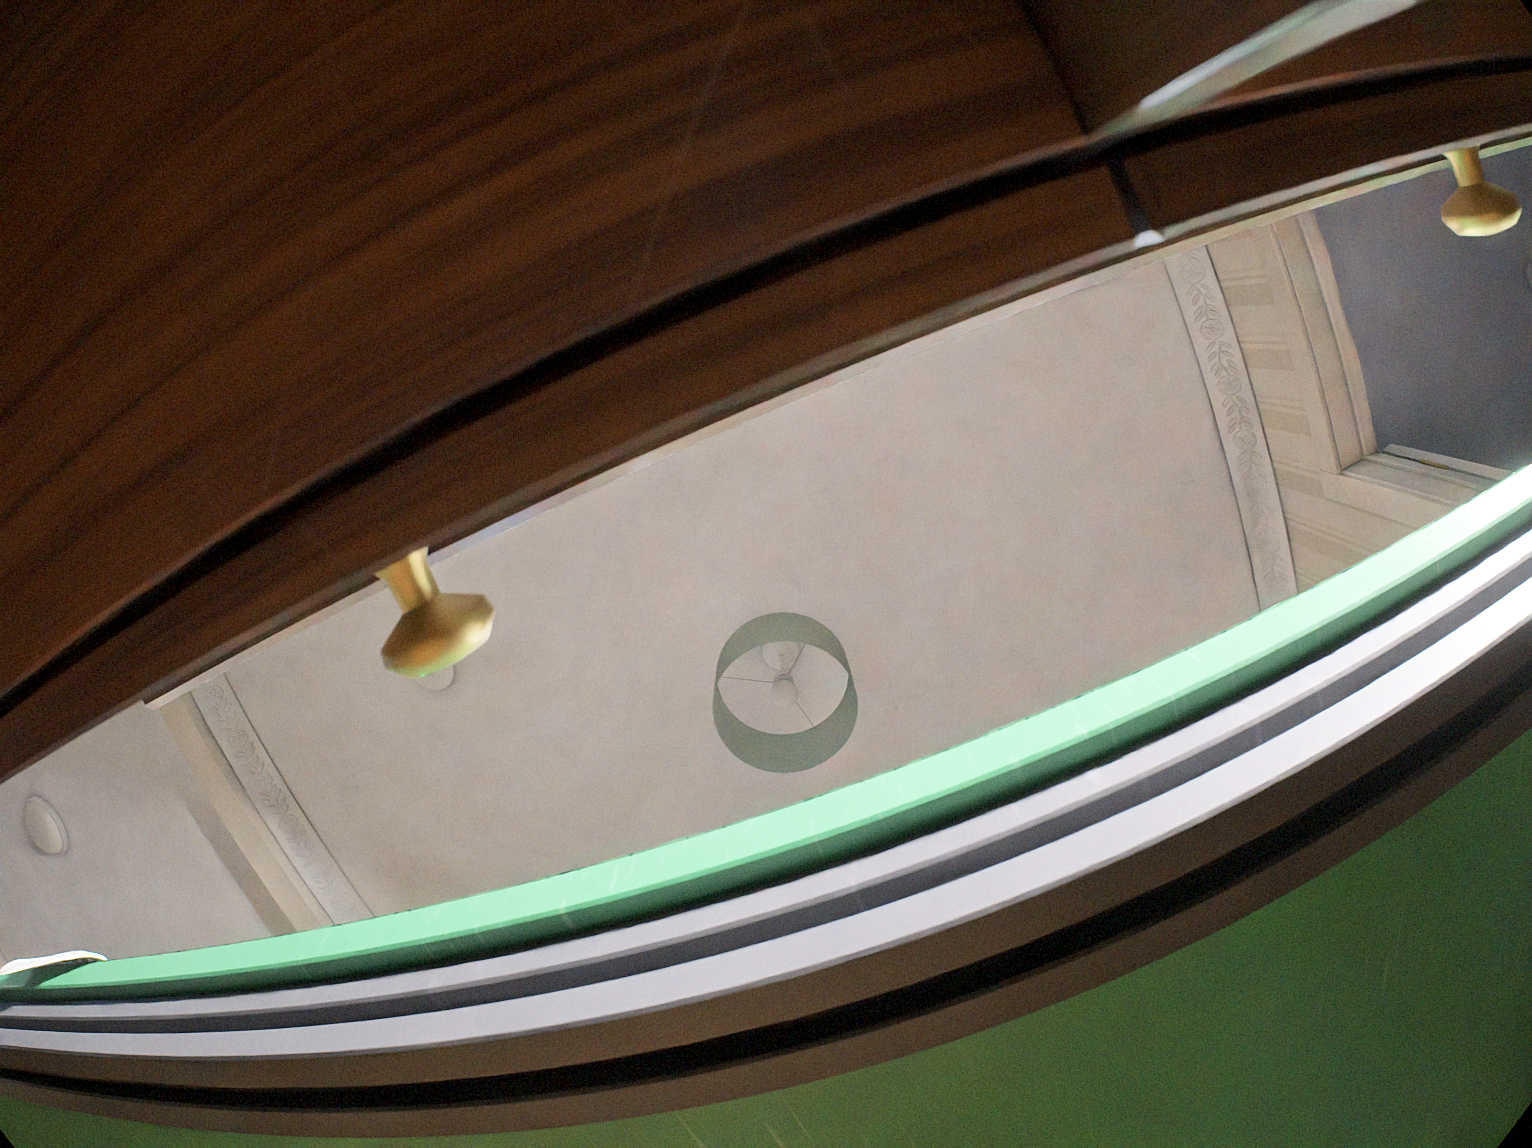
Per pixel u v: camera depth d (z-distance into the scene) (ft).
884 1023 0.695
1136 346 6.087
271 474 0.419
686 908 0.832
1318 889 0.859
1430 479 4.130
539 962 0.813
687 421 0.452
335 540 0.464
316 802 7.106
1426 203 5.627
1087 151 0.427
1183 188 0.411
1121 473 6.336
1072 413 6.226
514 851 7.180
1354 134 0.394
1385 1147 1.080
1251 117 0.402
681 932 0.792
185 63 0.355
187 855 7.351
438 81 0.368
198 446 0.414
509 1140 0.963
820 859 0.828
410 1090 0.772
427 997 0.814
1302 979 0.902
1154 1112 0.961
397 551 0.465
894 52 0.366
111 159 0.367
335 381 0.407
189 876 7.426
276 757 6.997
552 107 0.374
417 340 0.403
